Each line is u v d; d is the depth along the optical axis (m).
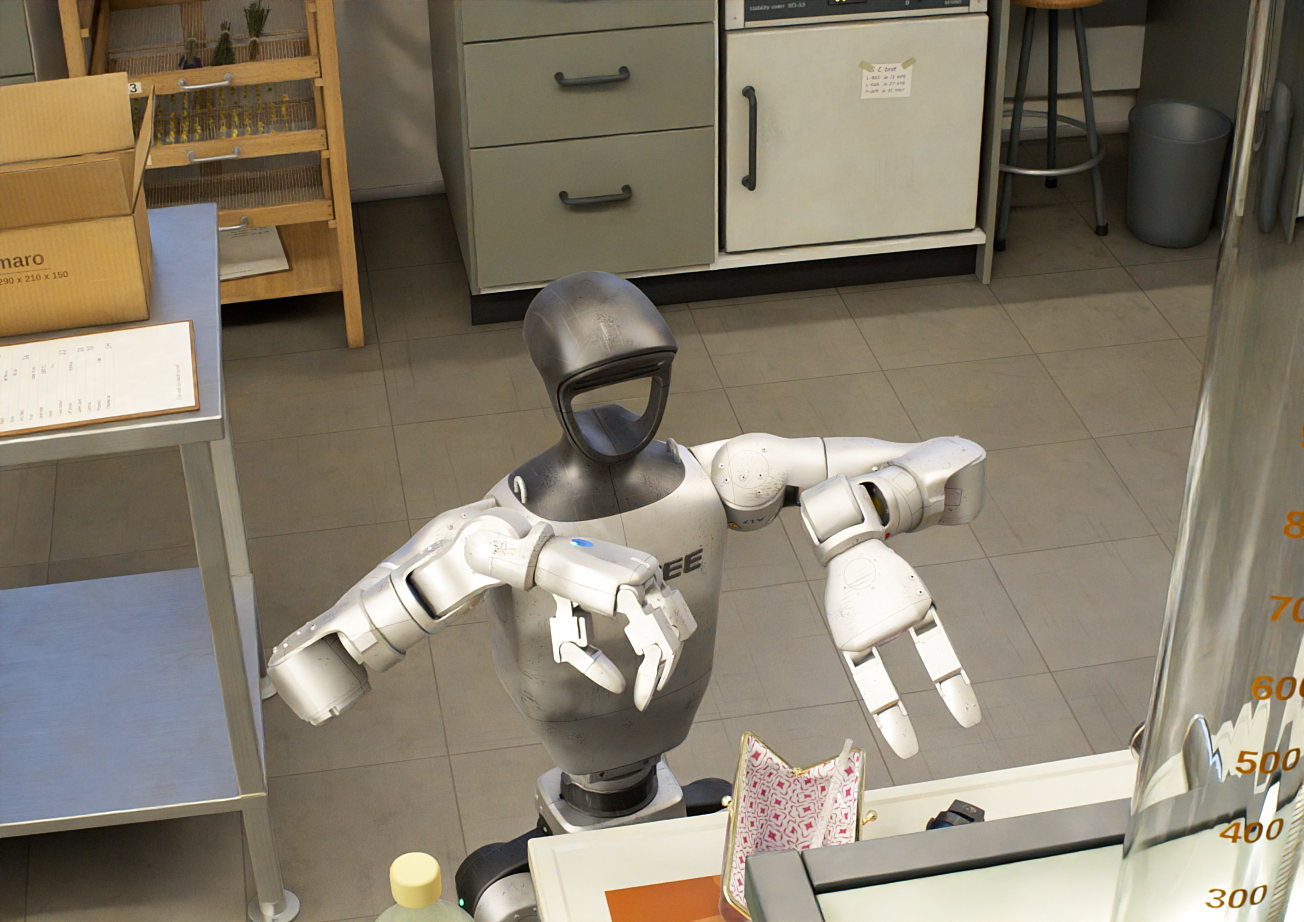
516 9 3.907
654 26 3.988
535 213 4.155
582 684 1.843
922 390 4.092
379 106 4.751
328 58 3.922
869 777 3.147
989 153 4.300
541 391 4.120
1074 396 4.063
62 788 2.801
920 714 3.268
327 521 3.756
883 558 1.686
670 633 1.570
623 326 1.678
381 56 4.684
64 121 2.689
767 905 0.875
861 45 4.095
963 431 3.963
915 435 3.955
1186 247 4.594
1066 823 0.912
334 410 4.078
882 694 1.663
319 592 3.575
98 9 4.309
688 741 3.228
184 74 3.889
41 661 3.039
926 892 0.884
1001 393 4.077
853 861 0.896
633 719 1.893
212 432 2.441
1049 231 4.666
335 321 4.380
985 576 3.571
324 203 4.094
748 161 4.195
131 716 2.930
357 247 4.666
